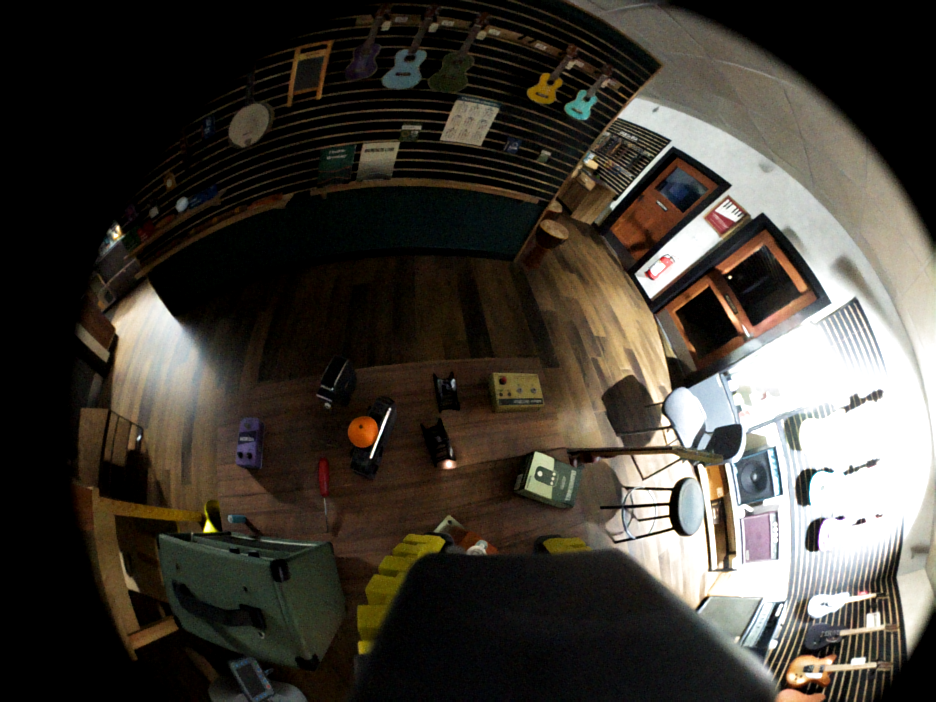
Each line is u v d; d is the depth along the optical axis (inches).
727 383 74.00
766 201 33.25
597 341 83.29
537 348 71.40
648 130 56.03
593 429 70.40
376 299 56.48
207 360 29.03
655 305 107.19
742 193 40.93
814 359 41.84
